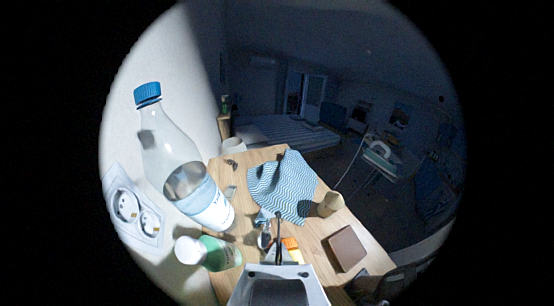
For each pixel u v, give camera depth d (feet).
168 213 0.269
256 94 9.238
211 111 1.804
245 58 6.447
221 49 2.154
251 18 1.826
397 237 1.451
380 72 4.570
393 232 1.746
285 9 1.351
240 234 0.594
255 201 0.888
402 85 3.911
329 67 8.868
